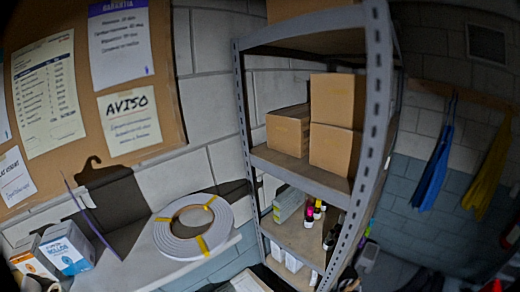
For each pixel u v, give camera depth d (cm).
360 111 31.3
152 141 34.1
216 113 46.9
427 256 92.1
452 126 66.3
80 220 21.5
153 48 28.8
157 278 20.4
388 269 111.5
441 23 52.3
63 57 13.6
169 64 32.9
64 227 14.4
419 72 79.5
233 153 54.5
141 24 24.6
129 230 30.2
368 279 109.4
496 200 39.2
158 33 28.4
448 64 60.3
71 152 19.4
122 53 24.0
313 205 76.4
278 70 60.8
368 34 18.9
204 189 49.2
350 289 95.8
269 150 55.3
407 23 71.7
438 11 49.7
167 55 31.9
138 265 21.8
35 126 11.2
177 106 37.2
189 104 40.5
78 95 18.9
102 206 26.7
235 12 42.0
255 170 63.6
